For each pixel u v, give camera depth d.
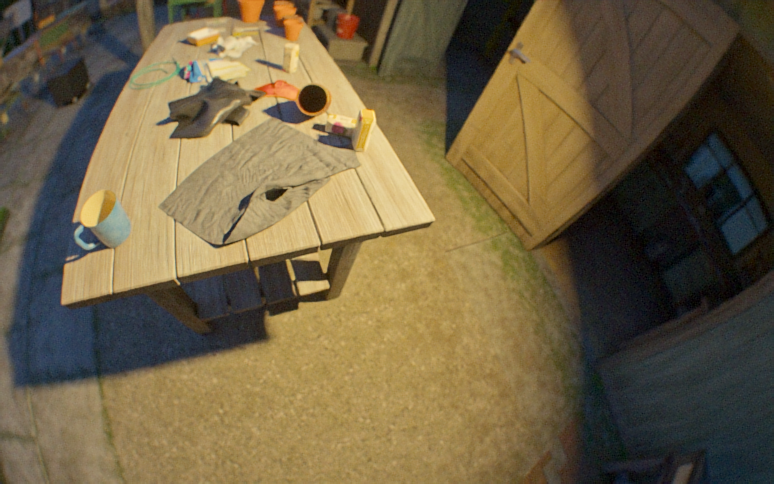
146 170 0.461
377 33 2.428
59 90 1.139
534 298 1.606
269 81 0.749
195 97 0.611
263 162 0.559
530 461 1.016
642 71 0.768
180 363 0.886
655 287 2.337
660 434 0.874
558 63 1.124
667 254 2.621
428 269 1.492
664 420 0.875
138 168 0.456
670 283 2.274
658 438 0.880
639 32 0.671
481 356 1.293
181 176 0.481
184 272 0.389
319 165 0.595
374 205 0.583
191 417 0.789
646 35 0.649
